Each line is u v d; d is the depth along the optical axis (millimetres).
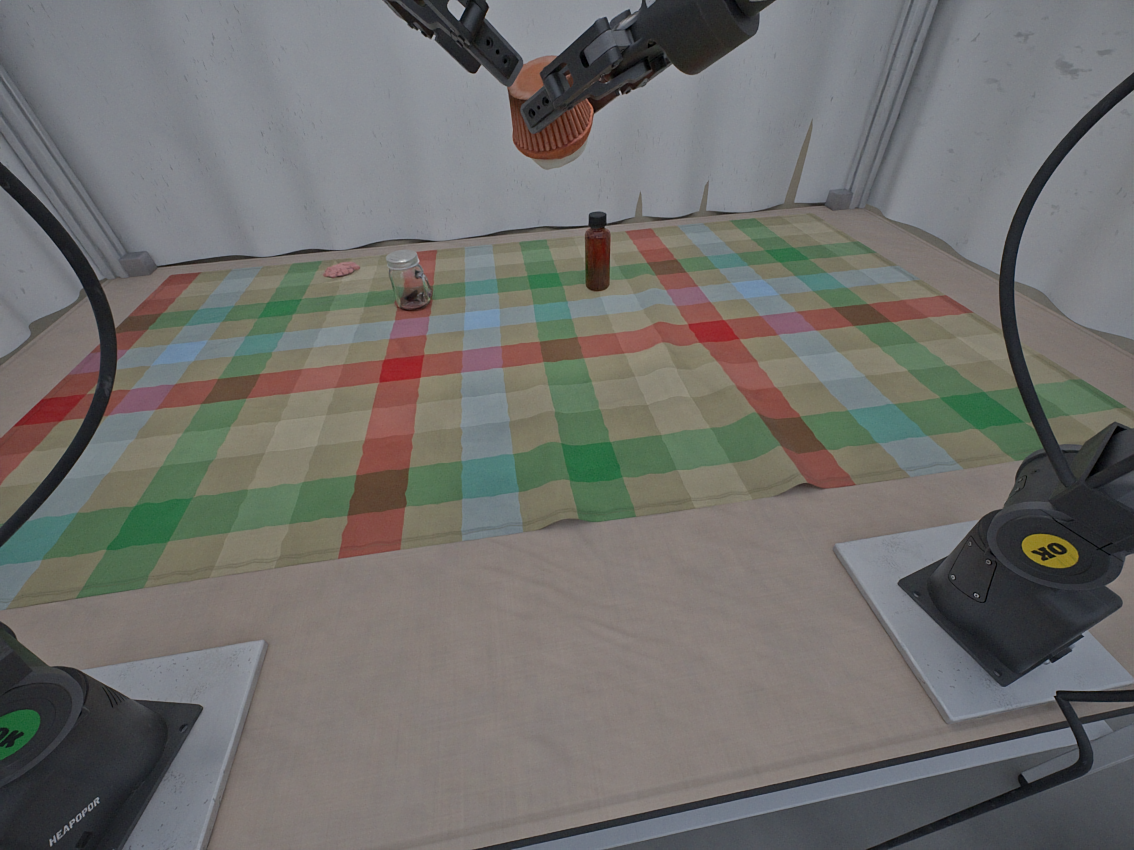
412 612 431
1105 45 681
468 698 377
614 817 321
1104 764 749
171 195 953
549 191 1066
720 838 852
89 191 919
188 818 319
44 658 411
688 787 331
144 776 331
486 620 424
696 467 548
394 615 430
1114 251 690
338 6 819
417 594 444
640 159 1059
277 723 369
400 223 1064
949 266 900
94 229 913
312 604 440
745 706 367
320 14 821
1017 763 919
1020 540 316
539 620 422
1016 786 893
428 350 744
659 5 306
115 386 699
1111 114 690
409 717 369
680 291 859
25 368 743
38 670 256
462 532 492
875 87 1021
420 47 851
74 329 828
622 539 481
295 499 531
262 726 367
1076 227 757
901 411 606
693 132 1023
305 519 511
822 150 1101
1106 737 741
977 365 672
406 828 320
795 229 1052
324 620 428
